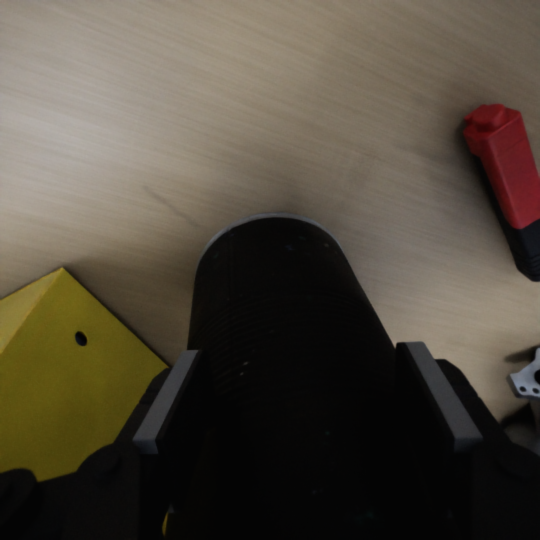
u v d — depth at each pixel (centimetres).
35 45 14.9
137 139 17.5
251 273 15.8
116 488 6.2
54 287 19.2
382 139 18.7
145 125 17.1
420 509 7.9
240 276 15.9
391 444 9.1
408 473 8.6
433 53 16.7
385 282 24.3
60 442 15.7
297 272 15.3
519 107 18.5
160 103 16.7
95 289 22.2
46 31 14.7
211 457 9.8
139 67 15.7
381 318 26.2
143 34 15.1
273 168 19.0
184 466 8.4
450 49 16.6
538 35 16.7
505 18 16.2
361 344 12.4
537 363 28.9
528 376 28.4
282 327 12.6
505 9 16.0
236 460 9.2
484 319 27.5
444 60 16.9
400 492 8.1
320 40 15.9
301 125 17.9
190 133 17.6
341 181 19.8
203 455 10.1
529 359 31.0
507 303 26.7
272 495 8.1
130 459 6.8
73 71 15.6
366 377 11.0
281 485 8.3
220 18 15.1
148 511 6.9
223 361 12.3
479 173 20.4
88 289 22.1
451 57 16.8
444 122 18.6
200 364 10.1
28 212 18.9
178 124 17.3
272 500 8.1
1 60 15.1
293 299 13.8
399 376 10.0
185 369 9.6
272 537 7.5
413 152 19.3
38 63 15.3
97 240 20.3
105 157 17.8
